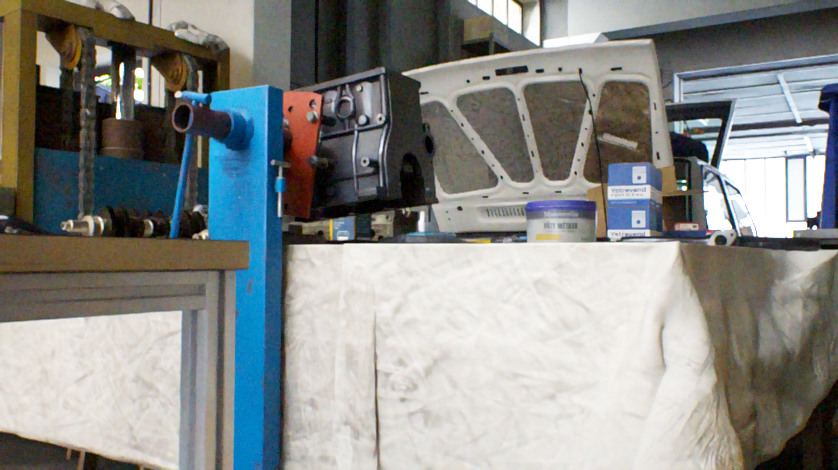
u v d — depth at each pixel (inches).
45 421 76.66
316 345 56.34
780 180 542.01
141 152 138.18
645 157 140.48
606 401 42.27
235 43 165.53
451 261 50.25
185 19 174.02
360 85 63.00
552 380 45.54
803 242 82.00
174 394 65.21
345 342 54.50
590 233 52.52
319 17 193.82
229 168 58.07
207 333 31.03
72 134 132.46
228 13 166.92
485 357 48.01
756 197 549.86
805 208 533.07
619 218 75.60
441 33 245.27
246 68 163.60
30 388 78.33
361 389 53.13
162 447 66.00
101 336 71.90
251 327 56.50
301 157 61.49
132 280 28.09
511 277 47.53
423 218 62.32
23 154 119.87
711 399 39.20
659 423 38.87
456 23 252.09
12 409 80.30
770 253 65.36
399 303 52.36
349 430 54.11
